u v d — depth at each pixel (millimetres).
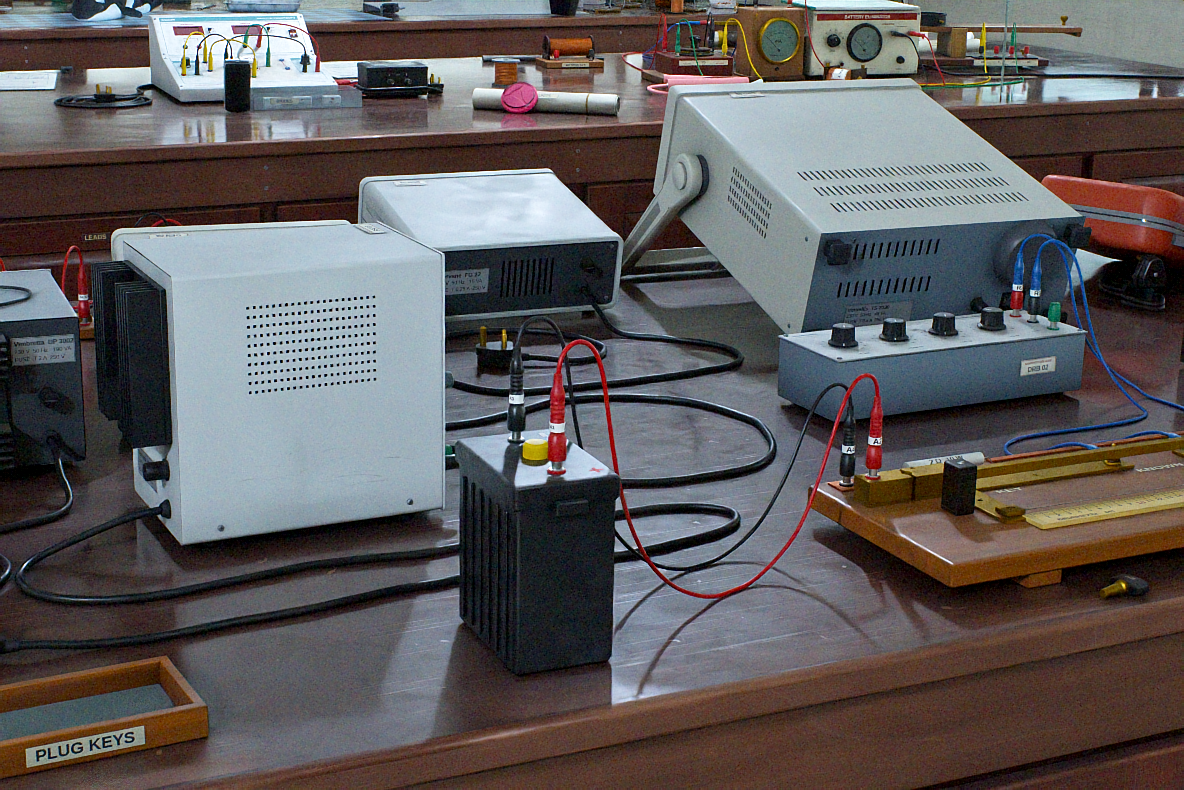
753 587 1443
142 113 3863
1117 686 1453
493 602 1300
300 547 1507
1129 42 6327
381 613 1381
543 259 2223
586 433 1814
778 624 1375
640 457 1746
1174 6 6125
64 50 5569
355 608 1389
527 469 1274
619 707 1243
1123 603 1427
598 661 1300
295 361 1479
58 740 1137
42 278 1778
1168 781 1483
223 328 1446
